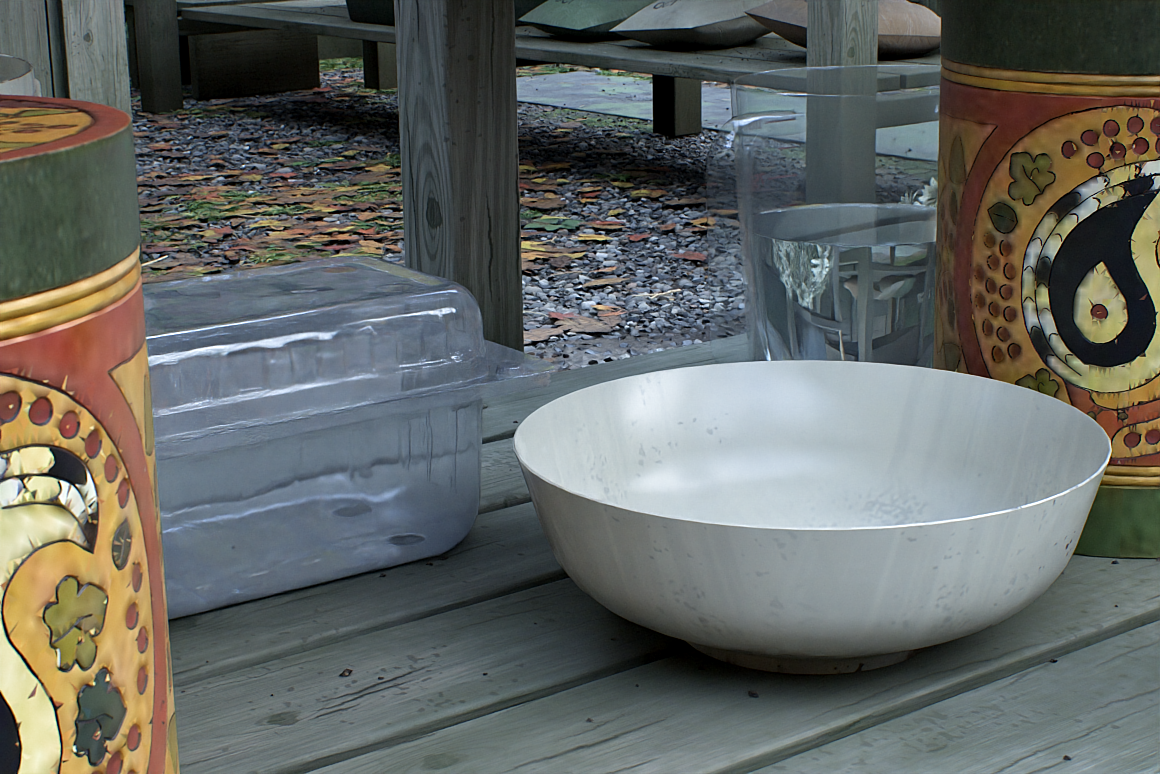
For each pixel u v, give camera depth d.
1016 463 0.703
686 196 3.286
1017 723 0.595
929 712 0.604
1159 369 0.709
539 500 0.629
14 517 0.381
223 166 3.724
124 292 0.408
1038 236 0.713
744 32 3.320
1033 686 0.620
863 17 2.752
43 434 0.384
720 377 0.745
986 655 0.645
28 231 0.375
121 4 2.702
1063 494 0.592
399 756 0.581
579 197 3.269
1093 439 0.659
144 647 0.423
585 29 3.439
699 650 0.653
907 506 0.726
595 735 0.593
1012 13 0.702
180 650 0.662
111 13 2.696
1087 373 0.715
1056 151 0.702
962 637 0.660
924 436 0.732
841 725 0.599
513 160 0.965
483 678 0.635
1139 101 0.687
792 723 0.598
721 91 4.617
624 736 0.591
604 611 0.688
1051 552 0.606
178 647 0.664
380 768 0.574
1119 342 0.709
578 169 3.589
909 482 0.731
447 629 0.675
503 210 0.967
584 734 0.593
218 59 4.686
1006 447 0.708
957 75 0.735
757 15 3.101
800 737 0.590
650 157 3.695
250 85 4.748
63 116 0.426
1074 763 0.569
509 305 0.980
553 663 0.645
